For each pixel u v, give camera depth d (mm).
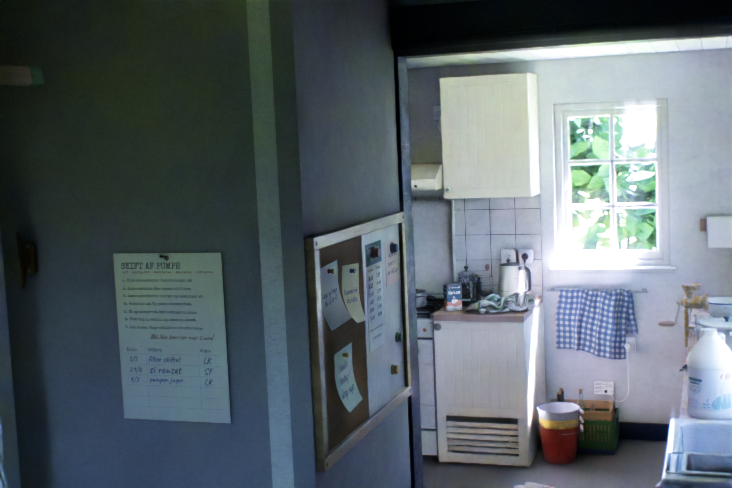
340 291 1886
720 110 5746
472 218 6238
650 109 5969
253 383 1797
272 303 1769
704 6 2022
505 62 6145
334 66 1888
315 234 1790
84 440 1917
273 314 1771
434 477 5565
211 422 1826
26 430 1955
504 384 5627
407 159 2332
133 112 1812
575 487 5316
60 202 1878
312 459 1778
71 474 1934
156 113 1798
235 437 1819
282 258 1754
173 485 1869
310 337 1760
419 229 6287
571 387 6172
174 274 1817
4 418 1803
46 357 1923
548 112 6038
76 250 1878
